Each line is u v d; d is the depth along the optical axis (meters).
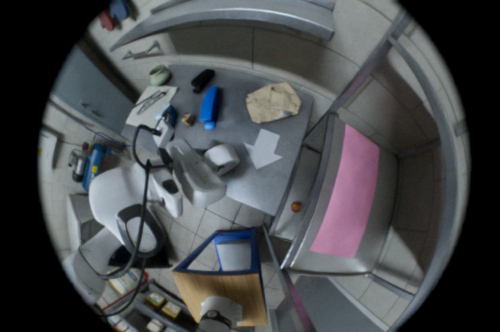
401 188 0.406
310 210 0.373
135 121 0.472
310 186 0.761
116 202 0.129
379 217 0.358
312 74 0.404
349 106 0.448
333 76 0.362
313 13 0.101
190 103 0.487
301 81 0.464
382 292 0.195
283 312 0.807
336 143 0.413
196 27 0.309
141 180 0.172
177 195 0.192
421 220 0.207
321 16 0.100
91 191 0.095
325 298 0.558
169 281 1.014
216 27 0.308
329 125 0.430
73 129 0.412
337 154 0.406
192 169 0.274
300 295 0.826
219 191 0.257
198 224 1.193
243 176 0.431
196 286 0.373
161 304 0.714
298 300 0.180
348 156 0.402
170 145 0.296
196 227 1.186
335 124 0.429
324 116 0.481
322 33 0.100
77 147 0.534
